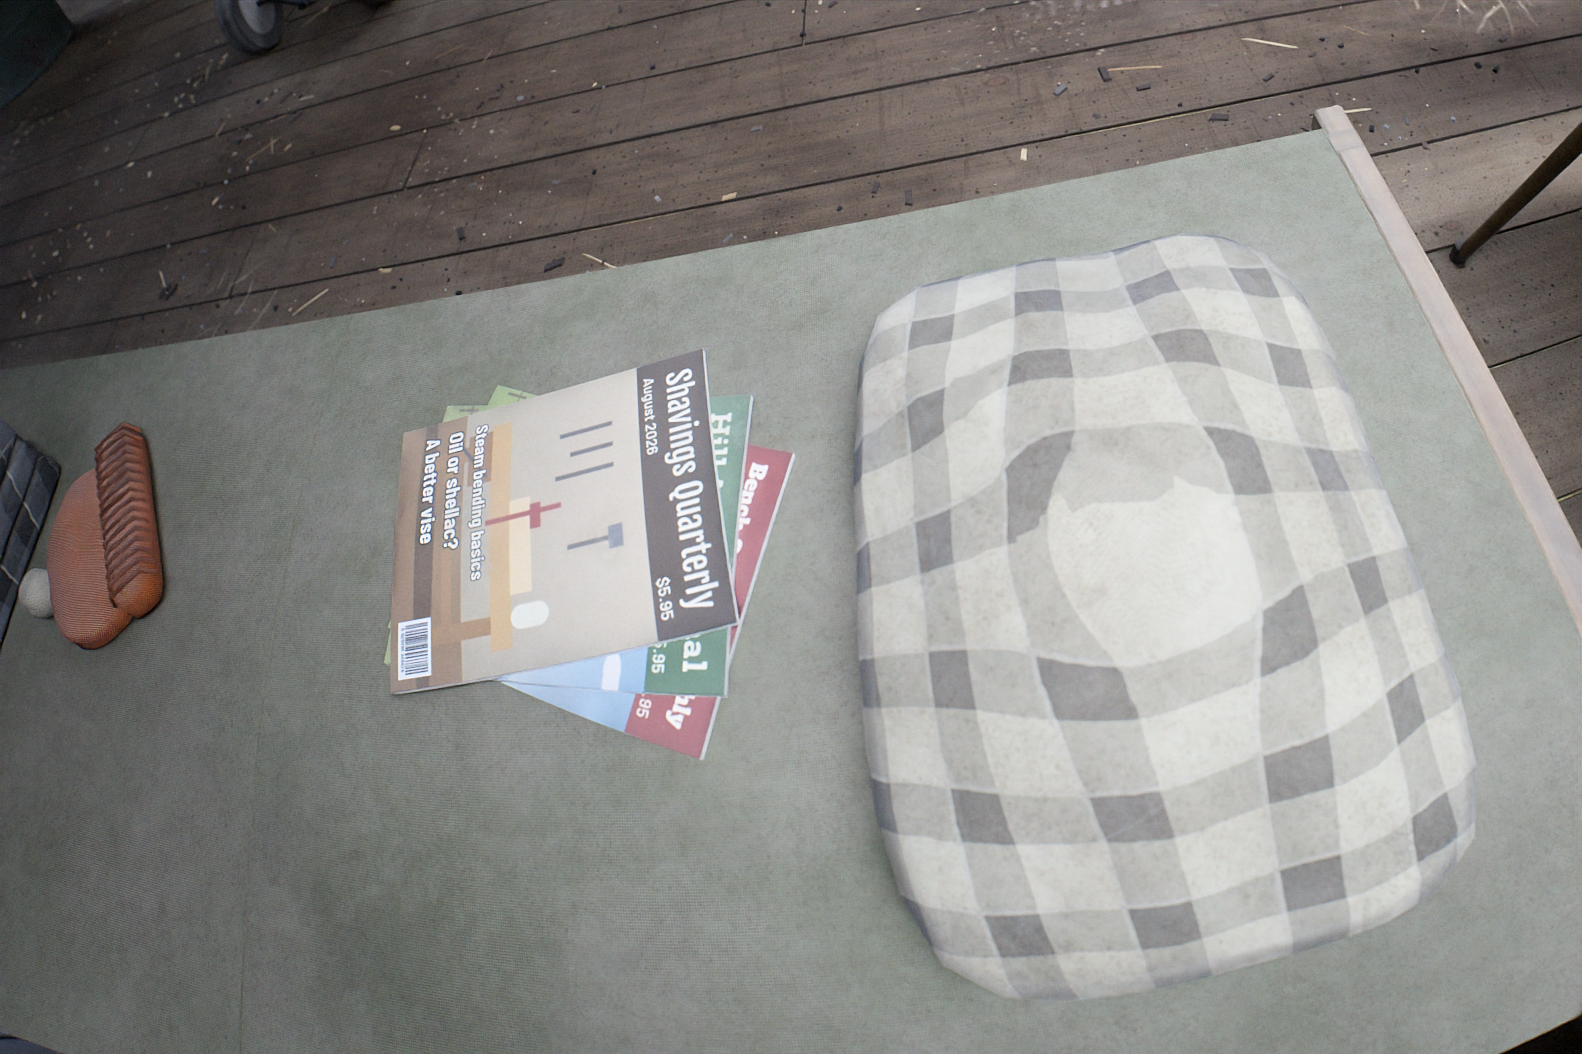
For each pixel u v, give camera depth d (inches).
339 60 62.02
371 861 11.97
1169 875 12.47
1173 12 61.29
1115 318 21.61
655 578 18.26
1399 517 20.04
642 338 24.01
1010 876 12.68
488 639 16.51
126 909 8.19
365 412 21.36
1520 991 11.74
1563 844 13.98
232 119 56.81
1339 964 12.71
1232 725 14.24
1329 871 12.64
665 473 20.34
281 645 15.43
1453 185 49.30
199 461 18.98
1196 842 12.83
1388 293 24.88
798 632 18.10
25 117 59.19
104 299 41.40
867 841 14.68
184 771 11.74
